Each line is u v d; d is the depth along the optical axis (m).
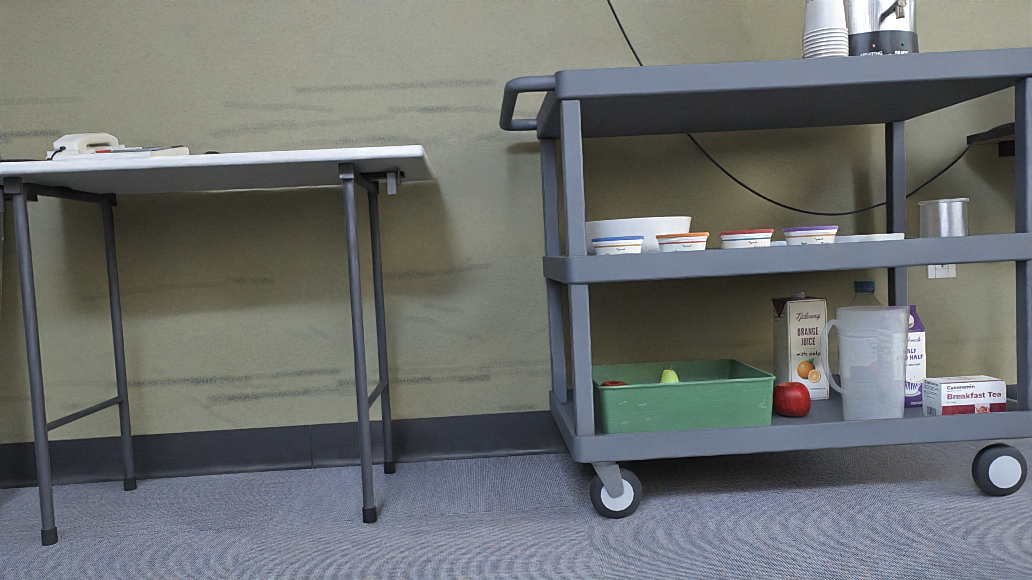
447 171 1.918
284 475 1.888
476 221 1.928
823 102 1.553
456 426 1.955
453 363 1.948
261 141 1.896
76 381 1.913
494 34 1.902
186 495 1.766
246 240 1.909
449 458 1.952
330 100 1.896
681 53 1.923
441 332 1.942
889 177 1.878
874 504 1.478
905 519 1.393
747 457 1.838
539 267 1.941
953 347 1.996
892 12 1.519
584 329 1.404
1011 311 1.996
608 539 1.364
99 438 1.921
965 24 1.947
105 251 1.897
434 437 1.954
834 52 1.432
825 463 1.759
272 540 1.446
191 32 1.874
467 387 1.953
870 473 1.670
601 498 1.452
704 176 1.944
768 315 1.972
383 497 1.671
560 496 1.615
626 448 1.412
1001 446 1.482
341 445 1.946
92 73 1.870
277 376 1.932
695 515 1.463
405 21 1.892
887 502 1.485
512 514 1.519
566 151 1.383
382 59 1.895
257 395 1.933
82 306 1.903
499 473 1.807
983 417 1.435
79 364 1.911
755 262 1.401
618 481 1.446
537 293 1.945
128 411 1.827
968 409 1.502
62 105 1.872
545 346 1.954
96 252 1.896
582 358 1.407
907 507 1.454
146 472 1.930
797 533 1.350
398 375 1.944
